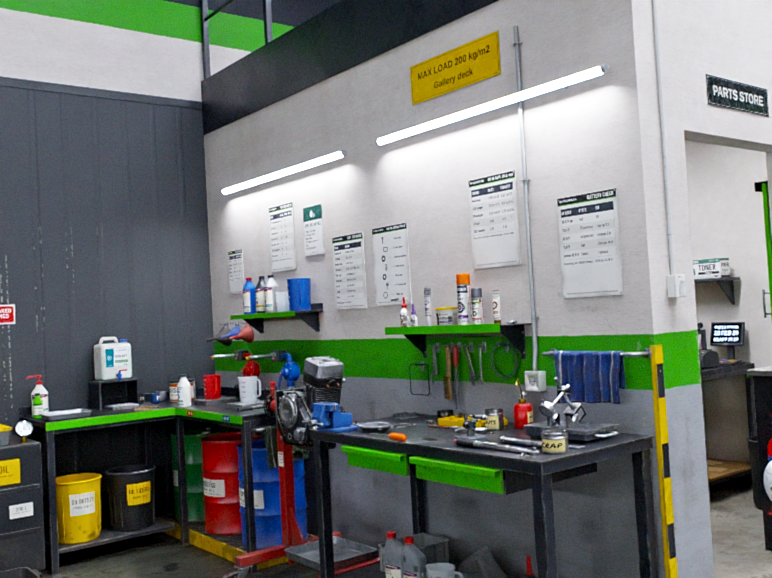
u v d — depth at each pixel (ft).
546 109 11.447
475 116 12.542
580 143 11.001
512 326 11.760
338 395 13.669
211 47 20.040
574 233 11.094
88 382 17.718
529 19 11.656
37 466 15.130
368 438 11.304
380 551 12.545
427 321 12.865
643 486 10.067
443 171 13.133
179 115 19.399
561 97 11.236
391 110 14.134
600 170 10.757
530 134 11.686
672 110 10.752
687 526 10.375
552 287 11.431
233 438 16.989
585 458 9.354
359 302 14.954
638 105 10.287
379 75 14.374
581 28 10.949
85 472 17.563
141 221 18.673
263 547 15.155
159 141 19.060
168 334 18.903
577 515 11.175
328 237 15.715
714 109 11.398
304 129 16.292
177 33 19.508
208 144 19.587
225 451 16.419
